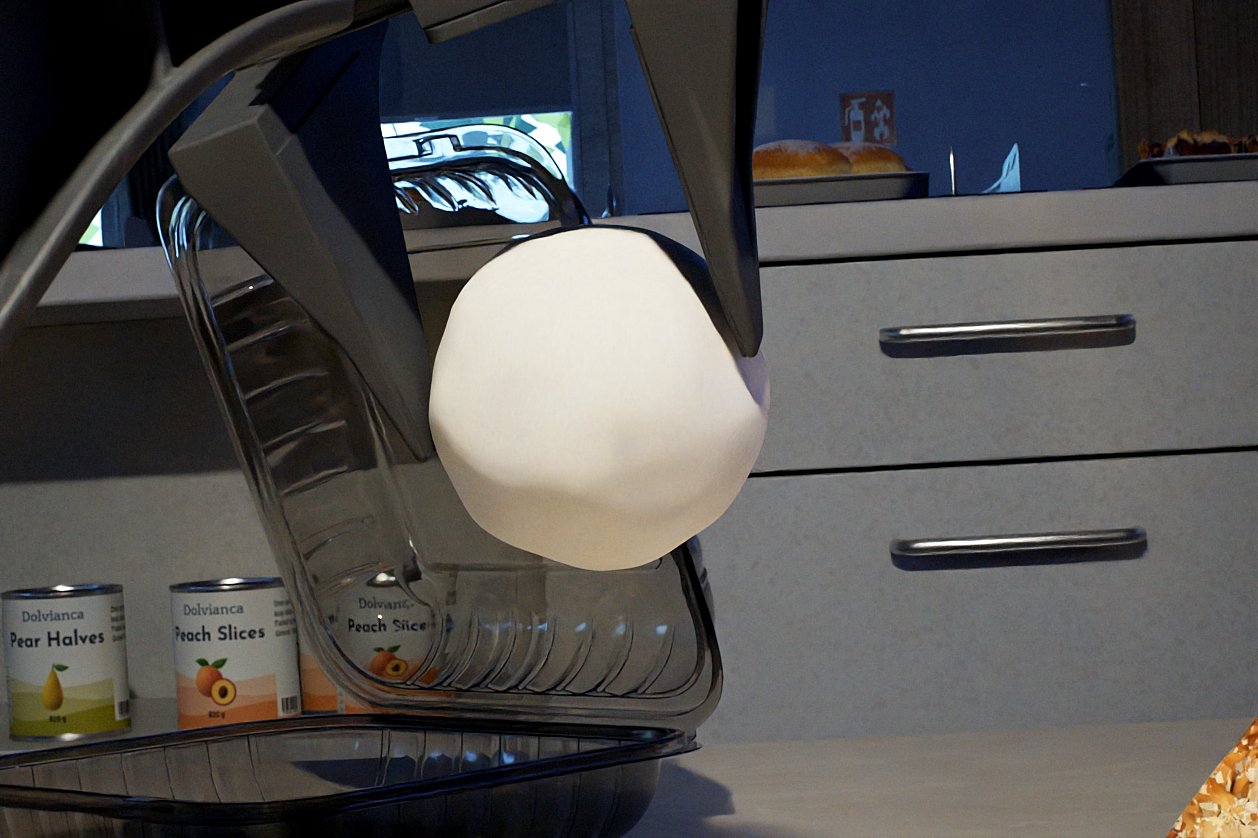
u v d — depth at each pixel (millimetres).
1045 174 8481
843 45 8532
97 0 367
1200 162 2454
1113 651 2321
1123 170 5014
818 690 2347
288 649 2484
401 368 638
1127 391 2315
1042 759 1276
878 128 8526
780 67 8553
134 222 2899
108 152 354
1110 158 5264
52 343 2849
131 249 2397
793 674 2349
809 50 8543
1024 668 2329
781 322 2343
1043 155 8480
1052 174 8479
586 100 8736
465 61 8755
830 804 1179
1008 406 2325
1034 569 2326
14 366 2854
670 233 2349
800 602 2347
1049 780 1208
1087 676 2324
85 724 2493
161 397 2839
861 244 2333
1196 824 405
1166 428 2313
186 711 2476
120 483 2845
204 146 618
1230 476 2308
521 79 8739
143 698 2846
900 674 2340
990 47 8488
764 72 8558
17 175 352
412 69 8772
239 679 2457
